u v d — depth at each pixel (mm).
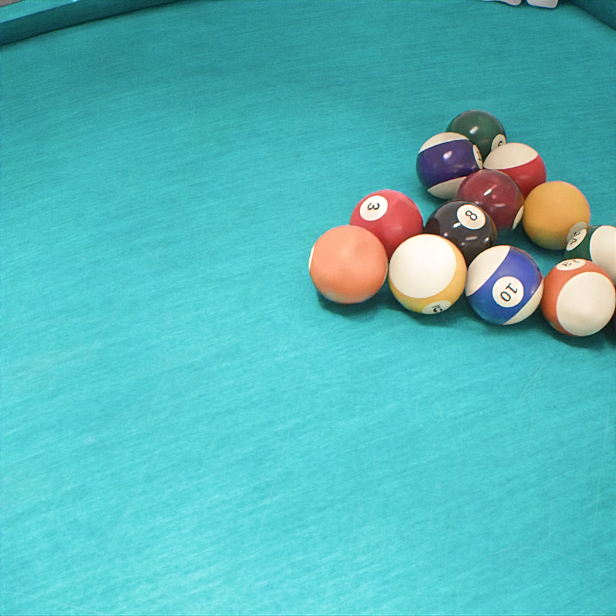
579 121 565
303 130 561
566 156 538
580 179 523
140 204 526
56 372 456
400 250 424
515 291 407
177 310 472
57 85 626
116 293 483
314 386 437
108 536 403
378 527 394
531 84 595
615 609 364
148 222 515
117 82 619
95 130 580
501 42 637
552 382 430
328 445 418
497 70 608
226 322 464
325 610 376
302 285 476
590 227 425
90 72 634
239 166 541
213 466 417
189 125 573
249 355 451
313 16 670
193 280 484
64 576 394
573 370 434
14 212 534
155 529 402
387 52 626
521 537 386
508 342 446
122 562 395
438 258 409
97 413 439
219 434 426
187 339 460
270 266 485
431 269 411
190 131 569
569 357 438
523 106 576
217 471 416
